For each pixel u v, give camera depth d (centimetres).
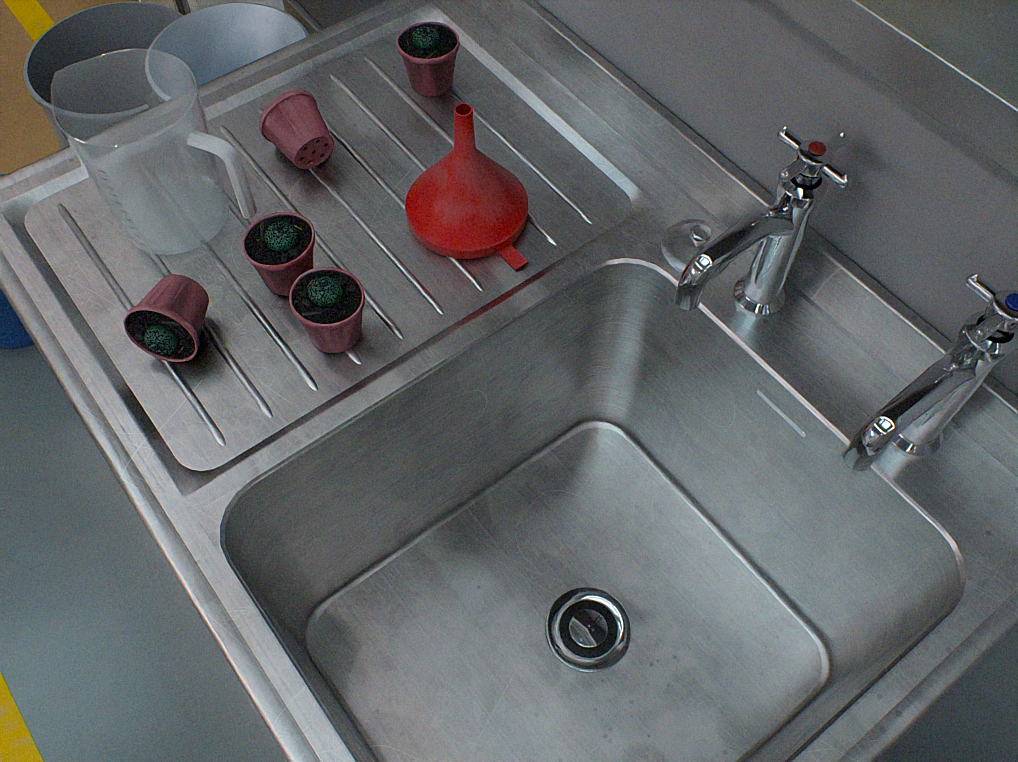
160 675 156.4
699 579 101.7
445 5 108.3
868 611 88.3
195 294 81.9
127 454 77.5
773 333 84.5
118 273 88.2
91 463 176.9
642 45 89.4
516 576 101.7
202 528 74.2
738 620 99.4
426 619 99.1
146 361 83.1
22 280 86.9
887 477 77.1
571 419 109.1
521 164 96.1
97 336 84.5
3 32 241.4
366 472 87.0
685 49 84.7
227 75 101.5
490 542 103.7
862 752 65.6
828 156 70.6
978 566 73.1
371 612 99.5
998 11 48.4
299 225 84.5
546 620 99.0
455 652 97.3
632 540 104.0
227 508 75.2
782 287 86.5
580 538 104.1
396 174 95.2
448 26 98.9
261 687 67.6
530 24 100.1
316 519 87.1
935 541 75.8
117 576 165.3
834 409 80.4
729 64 81.2
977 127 44.4
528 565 102.4
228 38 140.8
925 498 76.1
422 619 99.1
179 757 149.6
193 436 79.2
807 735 69.2
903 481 76.8
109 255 89.4
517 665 96.7
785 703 94.9
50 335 83.6
